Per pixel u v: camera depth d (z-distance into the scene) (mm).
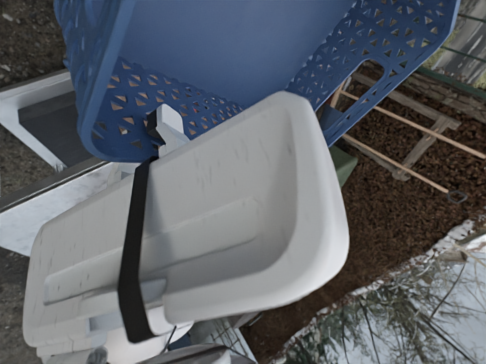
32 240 574
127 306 77
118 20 72
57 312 116
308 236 60
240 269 67
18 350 2006
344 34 275
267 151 81
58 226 140
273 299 59
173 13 175
